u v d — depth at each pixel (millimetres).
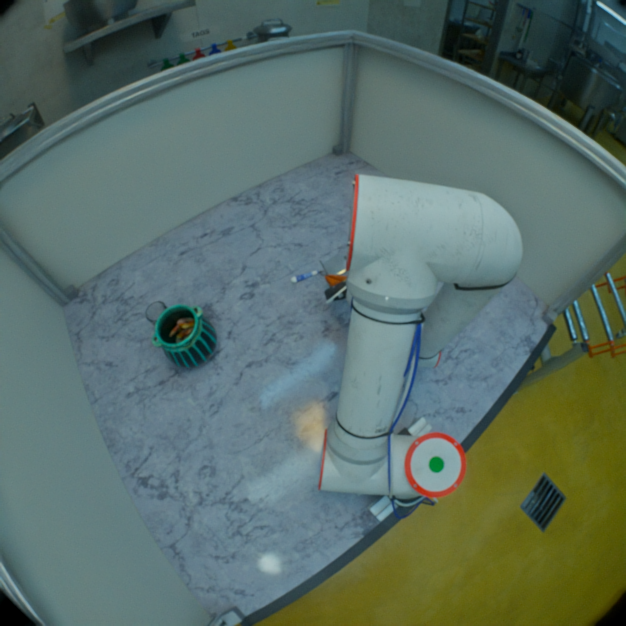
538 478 1258
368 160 1314
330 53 944
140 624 288
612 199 571
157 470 670
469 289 356
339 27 1524
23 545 214
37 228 709
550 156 670
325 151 1334
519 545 1079
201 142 925
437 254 308
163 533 586
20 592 107
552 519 1123
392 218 300
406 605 976
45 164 611
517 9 2123
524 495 1220
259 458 702
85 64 882
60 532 319
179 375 809
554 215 759
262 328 890
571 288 790
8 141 841
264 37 1122
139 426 727
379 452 452
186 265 1010
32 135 924
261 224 1109
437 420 751
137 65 1059
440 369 826
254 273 992
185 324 778
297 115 1088
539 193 765
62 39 706
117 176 806
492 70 2838
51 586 198
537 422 1422
